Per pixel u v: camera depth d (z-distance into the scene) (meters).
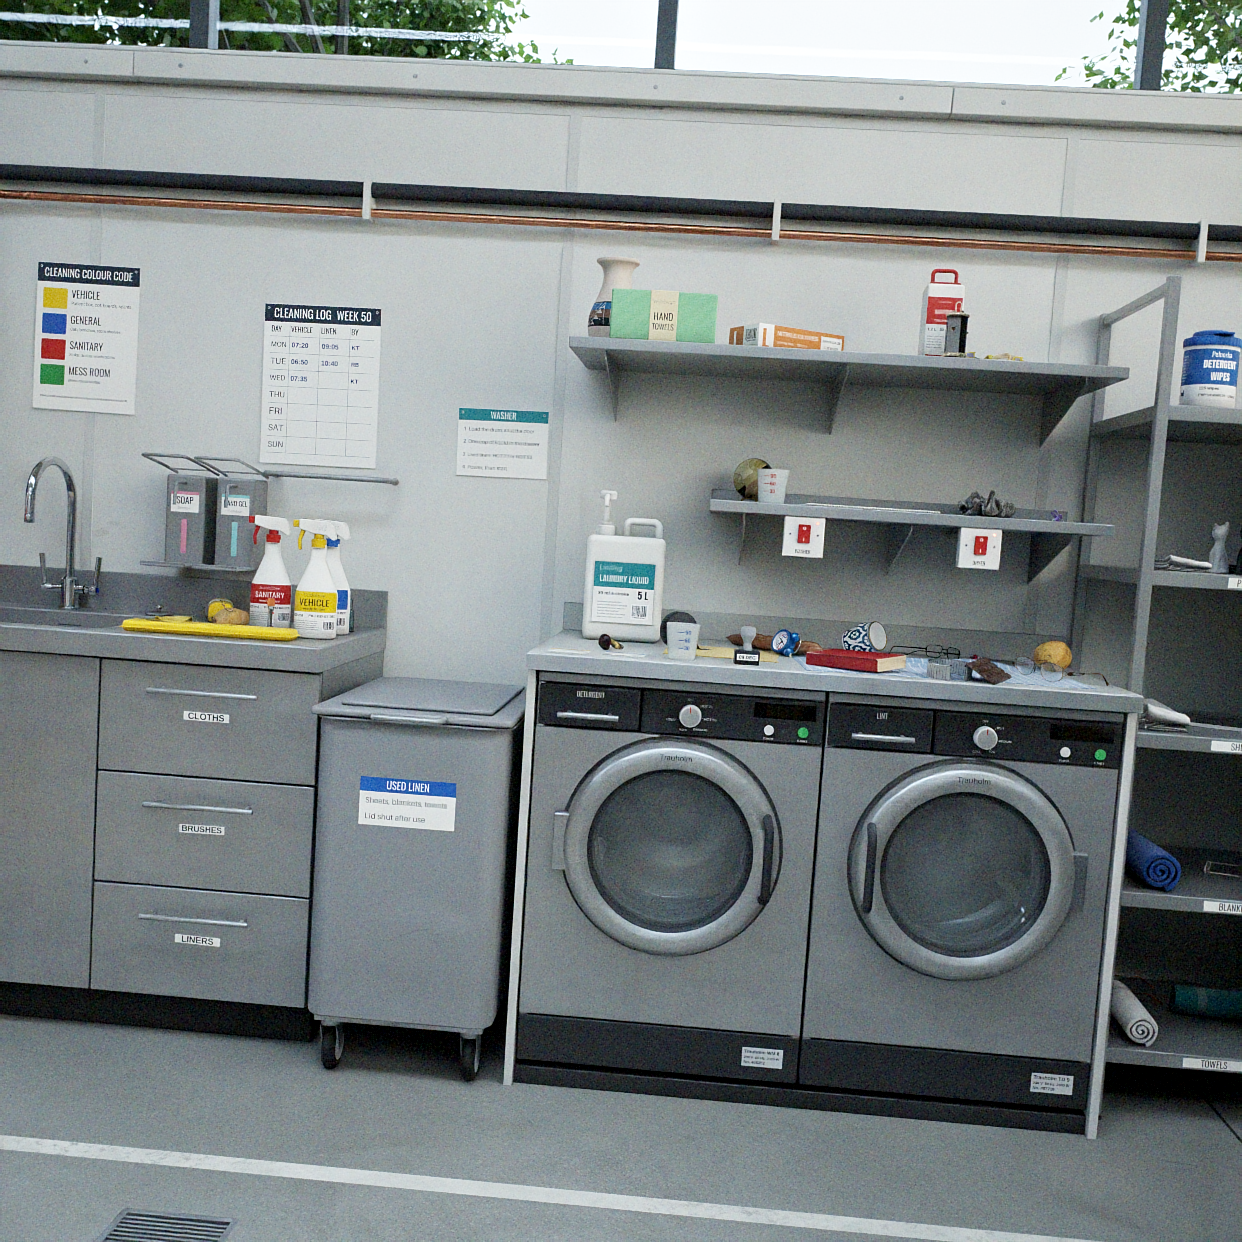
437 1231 2.207
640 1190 2.387
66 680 2.851
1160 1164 2.624
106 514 3.371
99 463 3.363
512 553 3.309
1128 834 2.960
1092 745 2.661
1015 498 3.217
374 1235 2.182
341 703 2.757
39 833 2.882
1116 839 2.668
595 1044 2.783
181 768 2.849
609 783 2.688
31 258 3.334
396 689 2.954
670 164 3.212
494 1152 2.494
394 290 3.279
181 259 3.309
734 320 3.230
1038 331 3.184
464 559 3.319
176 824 2.859
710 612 3.272
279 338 3.303
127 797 2.862
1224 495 3.184
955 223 3.129
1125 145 3.138
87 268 3.322
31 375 3.357
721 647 3.068
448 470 3.304
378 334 3.286
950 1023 2.727
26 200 3.324
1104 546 3.212
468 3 15.480
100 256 3.320
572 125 3.218
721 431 3.252
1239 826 3.241
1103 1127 2.776
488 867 2.707
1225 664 3.214
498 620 3.325
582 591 3.305
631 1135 2.600
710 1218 2.306
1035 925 2.658
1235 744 2.732
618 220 3.230
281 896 2.863
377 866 2.718
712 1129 2.649
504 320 3.267
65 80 3.304
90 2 8.060
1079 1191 2.491
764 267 3.215
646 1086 2.787
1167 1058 2.792
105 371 3.339
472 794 2.693
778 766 2.710
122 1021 2.974
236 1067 2.793
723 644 3.171
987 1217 2.371
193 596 3.354
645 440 3.266
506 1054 2.787
